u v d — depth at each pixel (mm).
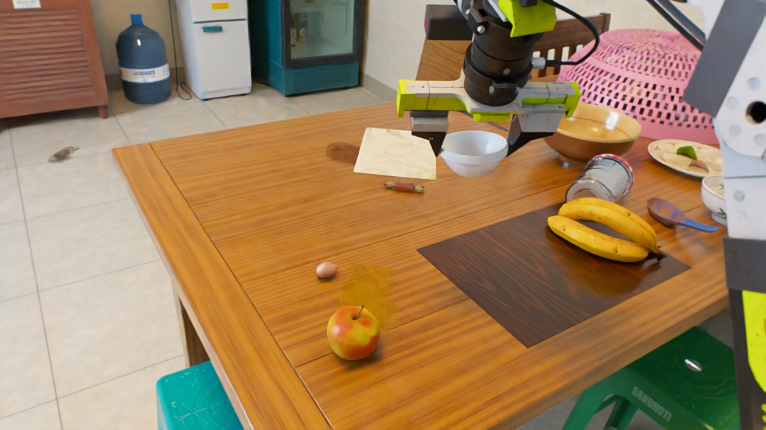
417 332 688
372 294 745
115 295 1835
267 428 558
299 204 936
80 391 1498
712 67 294
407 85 565
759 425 300
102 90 2959
